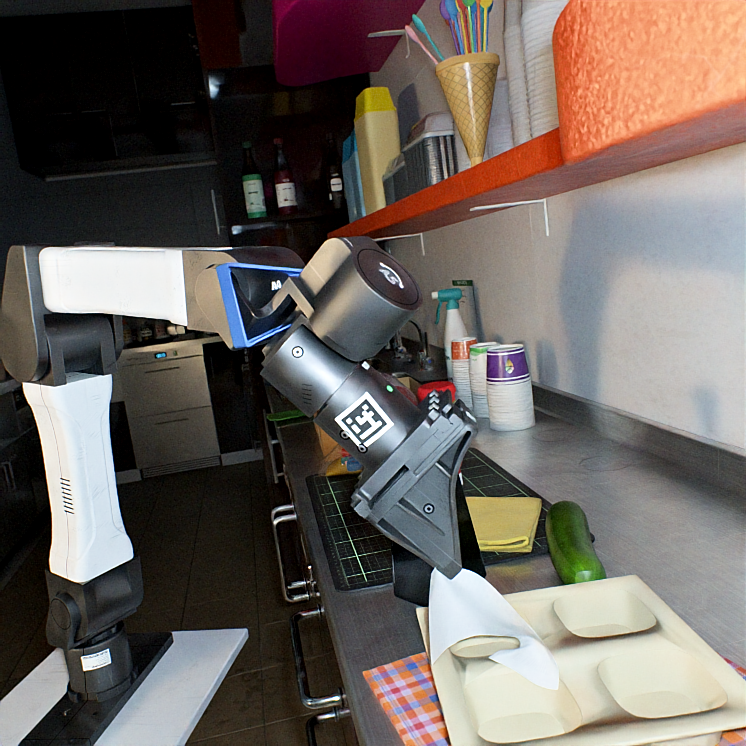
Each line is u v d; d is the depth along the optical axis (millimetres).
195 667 755
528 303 1458
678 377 984
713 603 616
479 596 509
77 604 664
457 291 1673
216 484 4568
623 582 601
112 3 4408
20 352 609
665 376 1014
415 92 2020
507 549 759
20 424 3962
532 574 715
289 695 2155
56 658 813
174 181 5207
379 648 614
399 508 492
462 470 1080
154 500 4392
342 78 2714
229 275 450
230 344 472
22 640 2748
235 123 2659
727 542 730
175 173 5201
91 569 662
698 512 815
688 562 697
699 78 281
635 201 1021
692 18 279
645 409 1080
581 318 1239
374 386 469
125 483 4888
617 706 444
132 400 4756
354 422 463
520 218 1431
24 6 4286
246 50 2634
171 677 741
